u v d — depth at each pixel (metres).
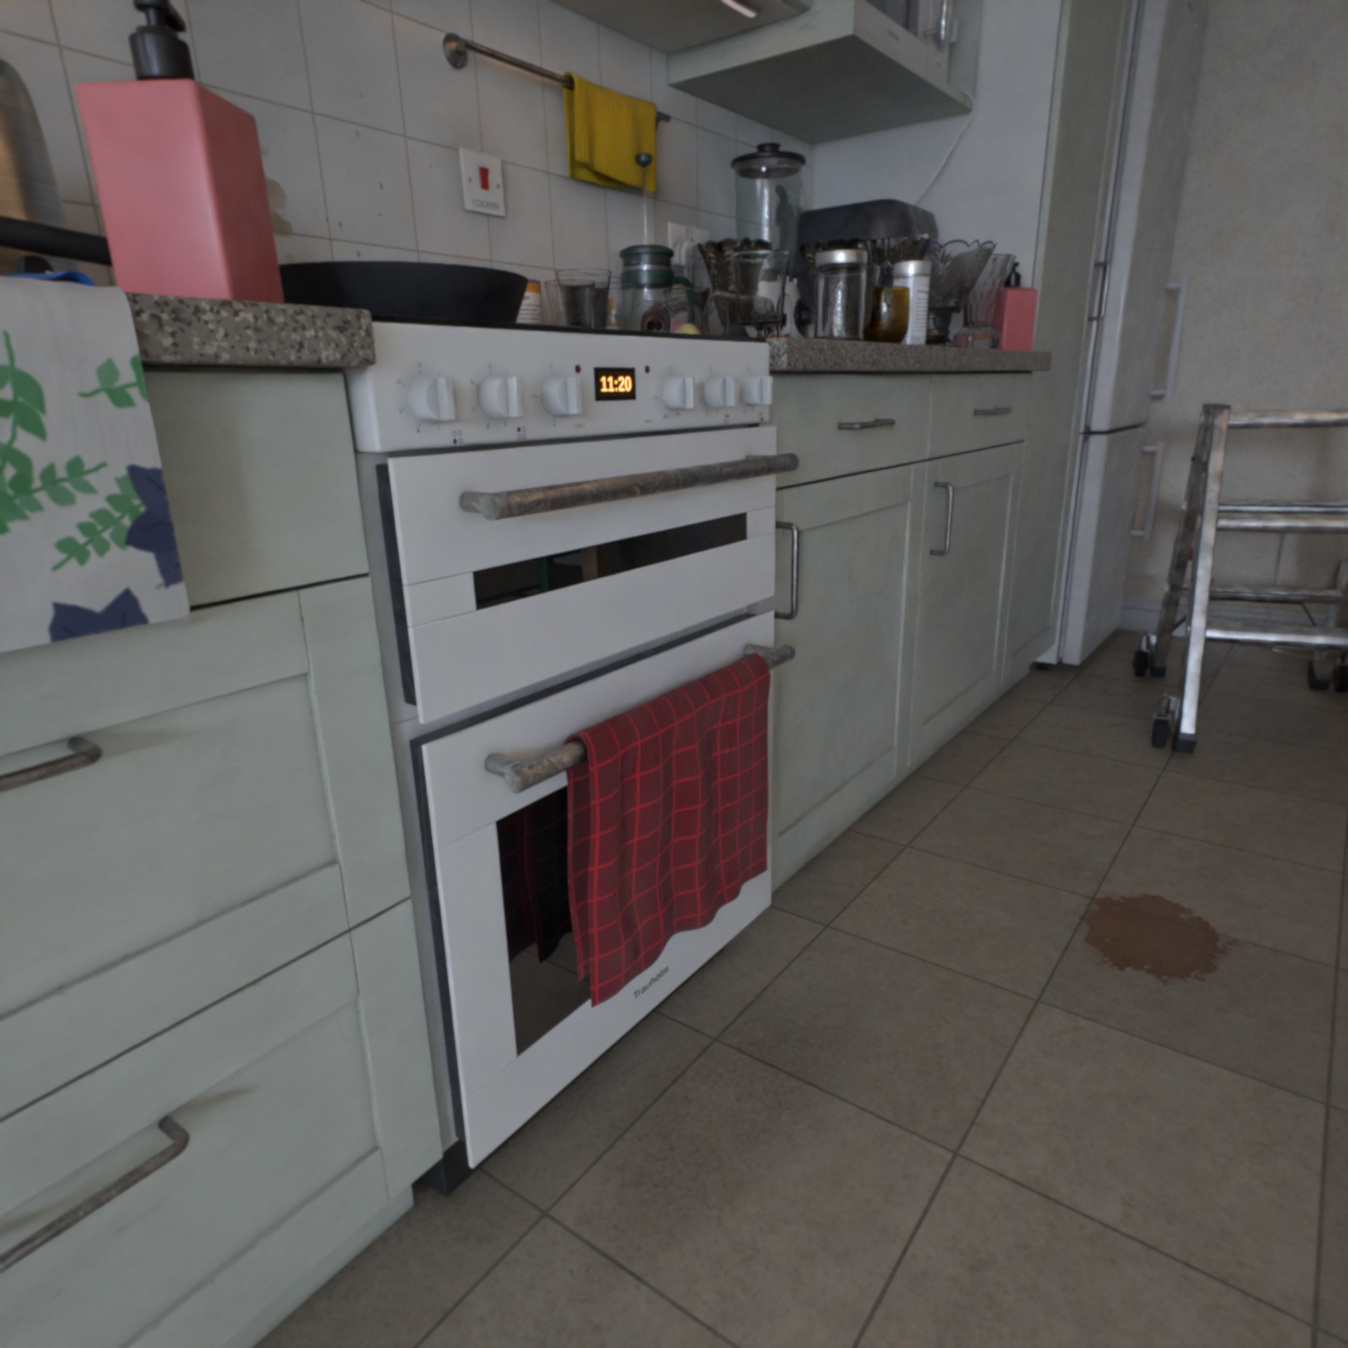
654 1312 0.874
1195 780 1.990
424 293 0.772
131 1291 0.688
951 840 1.752
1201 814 1.835
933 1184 1.004
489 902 0.870
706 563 1.075
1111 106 2.215
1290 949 1.401
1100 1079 1.149
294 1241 0.792
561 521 0.864
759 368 1.120
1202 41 2.545
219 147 0.592
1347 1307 0.872
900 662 1.720
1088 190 2.199
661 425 0.982
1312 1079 1.145
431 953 0.880
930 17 1.829
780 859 1.439
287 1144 0.777
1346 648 2.002
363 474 0.734
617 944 0.929
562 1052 1.004
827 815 1.559
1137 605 3.152
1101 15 2.045
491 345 0.777
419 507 0.729
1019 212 2.001
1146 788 1.956
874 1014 1.273
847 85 1.805
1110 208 2.339
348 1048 0.812
